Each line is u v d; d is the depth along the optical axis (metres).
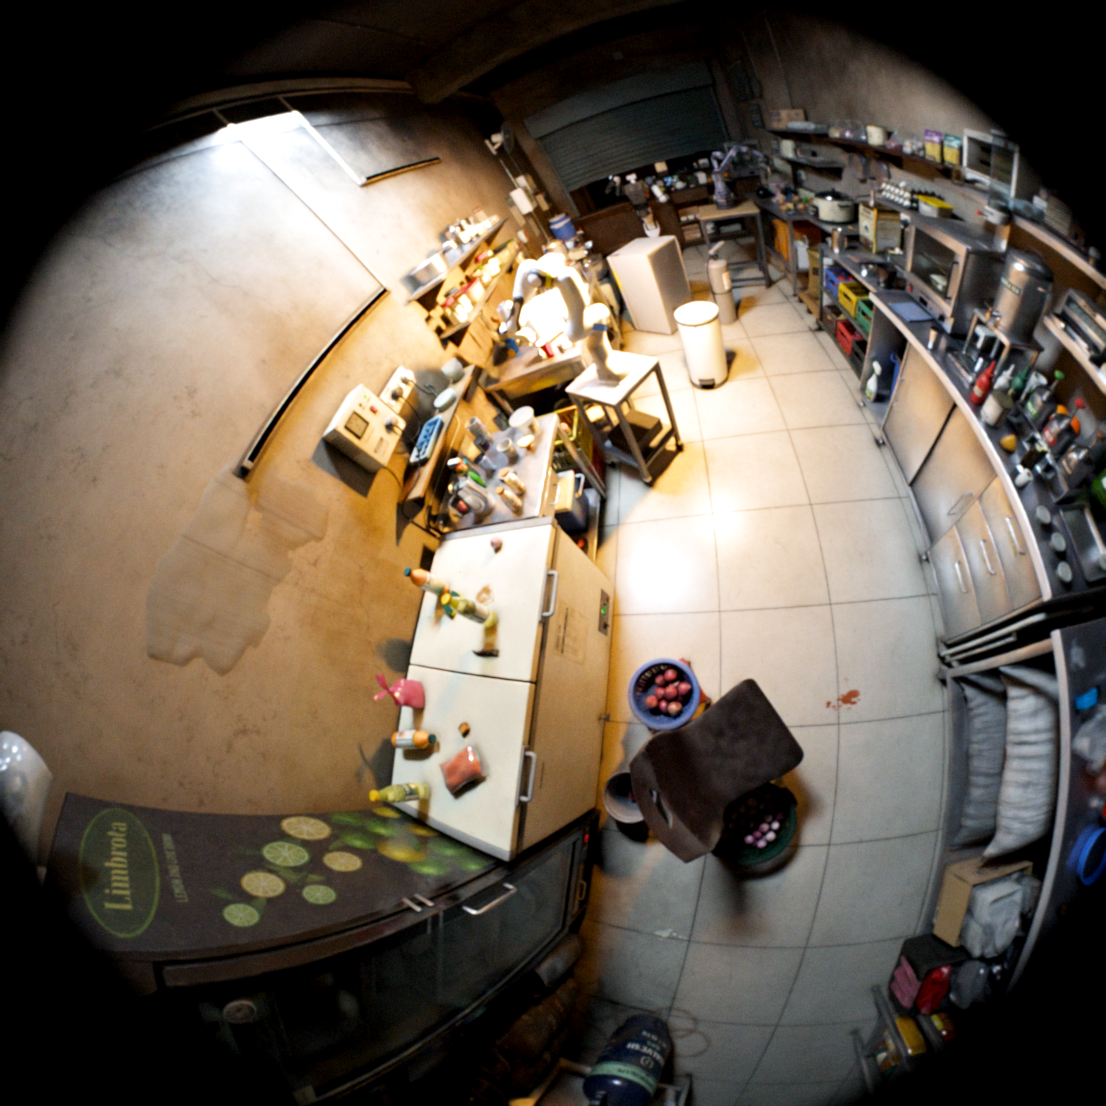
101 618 0.351
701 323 1.789
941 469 0.955
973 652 0.770
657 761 0.882
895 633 1.180
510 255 1.950
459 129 1.469
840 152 0.864
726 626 1.613
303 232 0.757
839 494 1.560
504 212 2.222
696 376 2.243
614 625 1.889
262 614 0.823
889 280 0.948
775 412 1.939
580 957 1.108
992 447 0.565
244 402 0.744
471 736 1.031
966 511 0.802
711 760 1.066
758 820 1.079
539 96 1.815
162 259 0.313
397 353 1.350
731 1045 0.504
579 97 1.770
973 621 0.772
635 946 1.056
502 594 1.209
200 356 0.565
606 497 2.263
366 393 1.102
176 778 0.450
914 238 0.598
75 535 0.286
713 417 2.145
